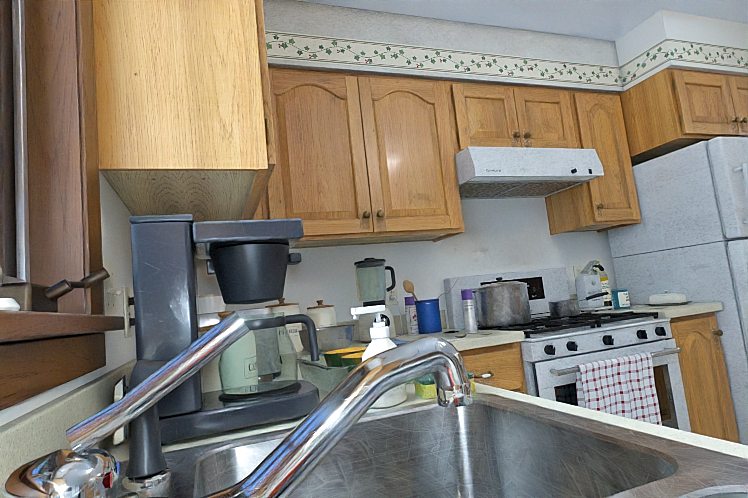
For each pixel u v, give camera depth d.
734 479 0.360
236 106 0.920
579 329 1.961
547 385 1.773
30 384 0.437
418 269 2.411
